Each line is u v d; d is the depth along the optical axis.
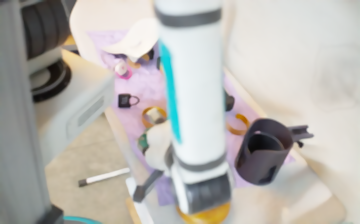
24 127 0.402
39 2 0.465
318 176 0.771
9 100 0.360
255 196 0.688
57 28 0.494
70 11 1.522
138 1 1.222
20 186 0.437
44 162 0.509
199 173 0.389
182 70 0.327
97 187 1.606
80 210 1.495
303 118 0.825
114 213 1.525
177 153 0.399
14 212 0.444
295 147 0.866
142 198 0.537
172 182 0.423
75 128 0.557
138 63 0.905
